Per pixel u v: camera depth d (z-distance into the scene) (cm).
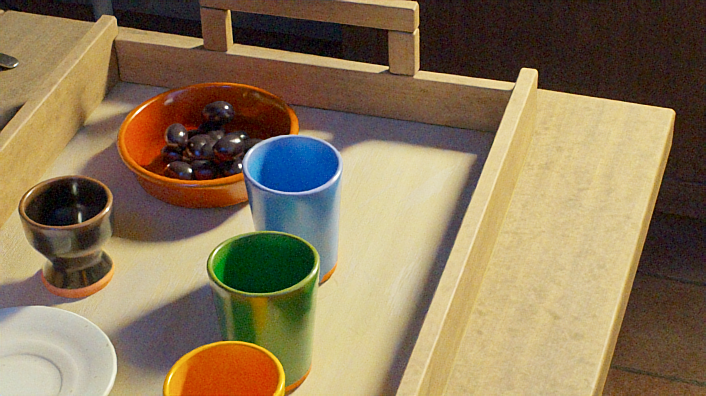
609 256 84.0
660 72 208.7
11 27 107.9
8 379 75.0
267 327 70.9
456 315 74.6
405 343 77.3
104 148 93.1
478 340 78.5
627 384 203.4
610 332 78.9
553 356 77.3
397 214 86.5
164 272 82.7
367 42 221.3
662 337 211.0
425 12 215.6
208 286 81.6
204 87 93.7
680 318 214.3
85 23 108.0
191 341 77.9
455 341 75.5
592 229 86.1
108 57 97.3
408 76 92.5
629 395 201.6
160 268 83.0
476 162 90.7
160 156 91.0
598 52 210.1
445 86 92.0
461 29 215.3
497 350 77.9
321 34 282.8
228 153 87.4
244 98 93.4
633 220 86.7
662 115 95.8
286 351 72.4
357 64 93.8
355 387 74.7
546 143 93.5
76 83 93.2
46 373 75.3
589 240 85.3
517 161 87.7
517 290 81.8
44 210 81.6
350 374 75.5
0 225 86.2
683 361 206.8
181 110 93.6
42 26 107.8
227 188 85.5
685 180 217.9
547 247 84.9
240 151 87.9
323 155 80.5
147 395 74.7
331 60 94.3
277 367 65.6
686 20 202.5
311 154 81.0
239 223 86.3
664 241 229.1
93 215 82.2
